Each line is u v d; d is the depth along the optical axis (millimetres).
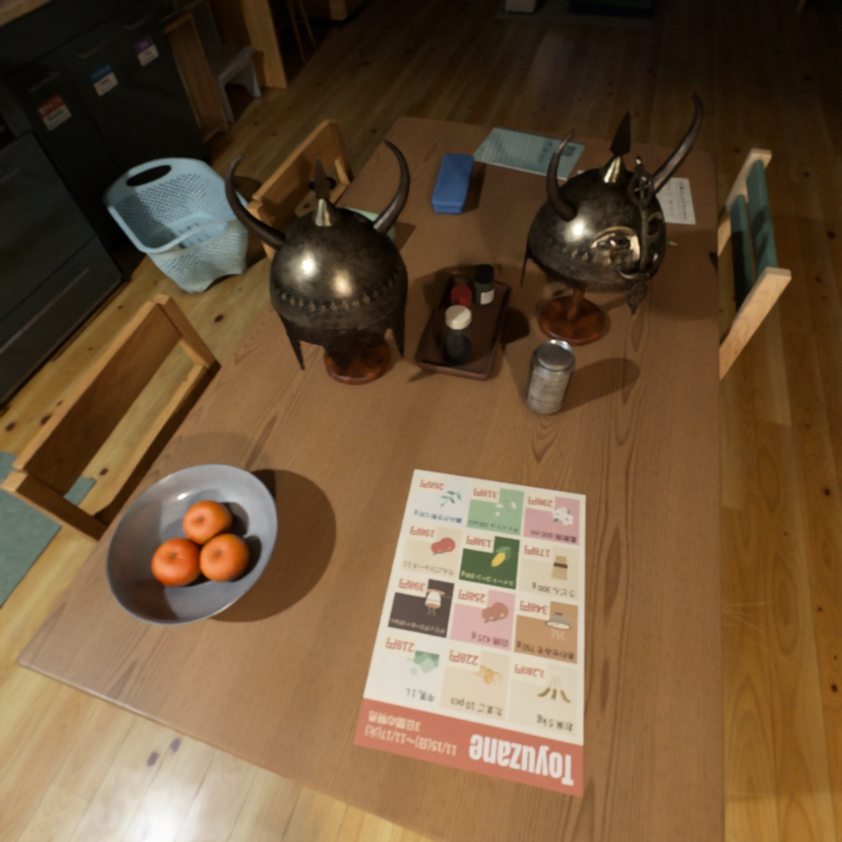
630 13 3610
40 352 1874
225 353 1911
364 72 3290
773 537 1427
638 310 979
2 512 1558
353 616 673
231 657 649
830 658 1248
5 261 1684
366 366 901
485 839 538
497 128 1395
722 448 1597
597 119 2824
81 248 1938
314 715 609
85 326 2023
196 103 2806
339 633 661
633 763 570
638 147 1318
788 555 1397
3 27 1680
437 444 822
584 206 728
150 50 2226
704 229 1114
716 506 743
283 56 3487
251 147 2790
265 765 582
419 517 749
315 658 645
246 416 868
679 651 634
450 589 687
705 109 2844
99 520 862
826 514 1460
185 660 649
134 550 697
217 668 643
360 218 717
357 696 619
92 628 676
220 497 751
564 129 2776
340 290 693
